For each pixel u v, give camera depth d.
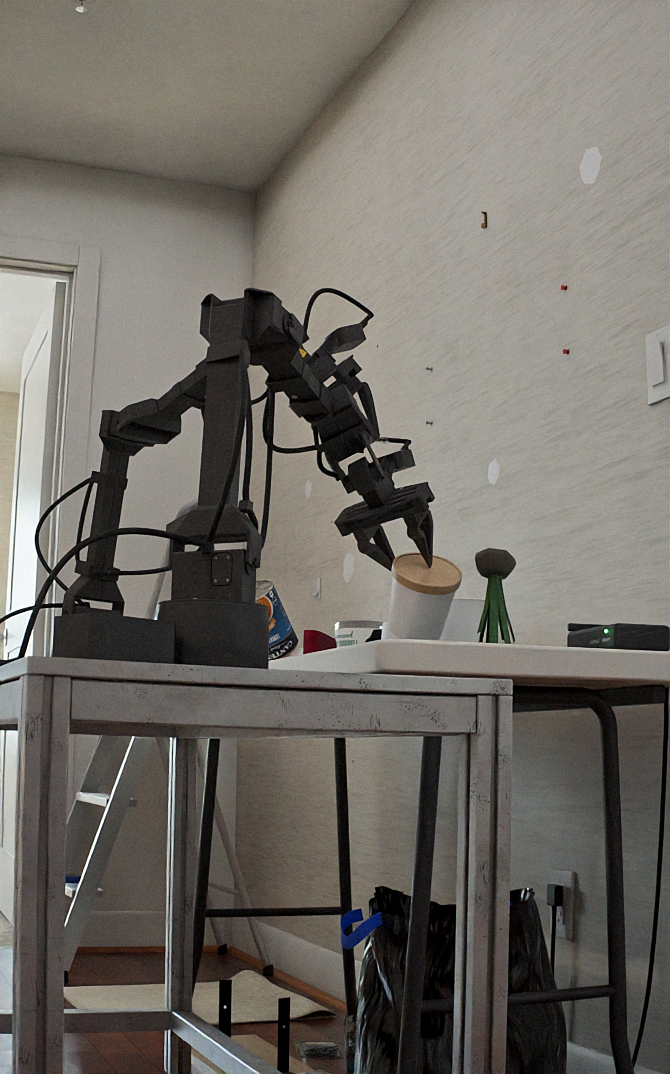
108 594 2.015
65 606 1.982
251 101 3.553
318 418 1.693
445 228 2.765
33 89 3.468
